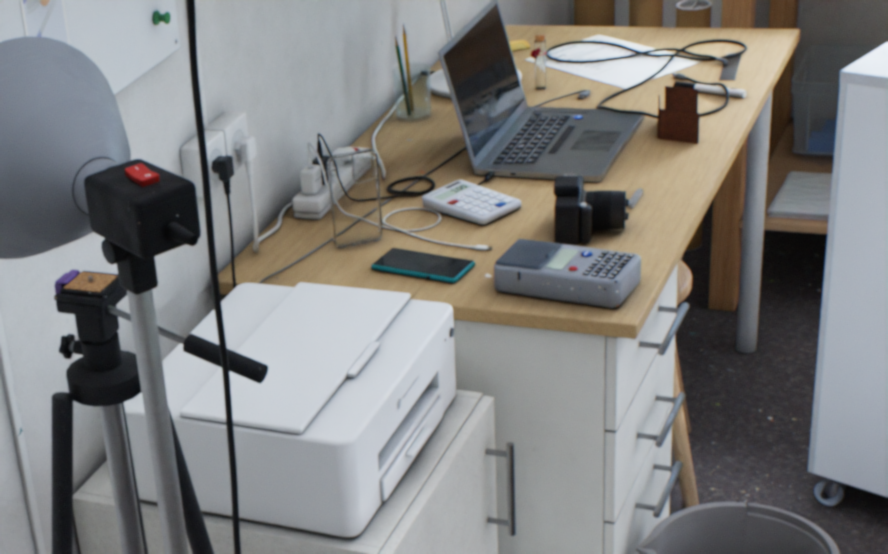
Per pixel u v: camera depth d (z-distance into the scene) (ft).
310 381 7.429
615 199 8.599
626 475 8.528
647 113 9.990
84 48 7.463
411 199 9.515
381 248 8.979
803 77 13.910
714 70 10.640
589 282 7.940
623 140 9.696
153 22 7.976
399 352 7.621
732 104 10.073
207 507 7.560
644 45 11.271
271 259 9.067
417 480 7.594
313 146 9.346
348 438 7.009
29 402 7.533
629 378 8.270
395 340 7.731
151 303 4.316
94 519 7.910
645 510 9.110
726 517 8.882
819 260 13.286
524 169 9.532
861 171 9.144
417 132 10.453
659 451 9.237
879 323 9.449
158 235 4.021
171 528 4.647
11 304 7.290
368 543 7.207
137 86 8.014
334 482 7.105
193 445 7.416
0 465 7.389
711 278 12.695
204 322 8.203
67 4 7.288
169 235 4.014
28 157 4.309
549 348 8.120
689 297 13.060
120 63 7.763
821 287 12.879
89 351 5.924
